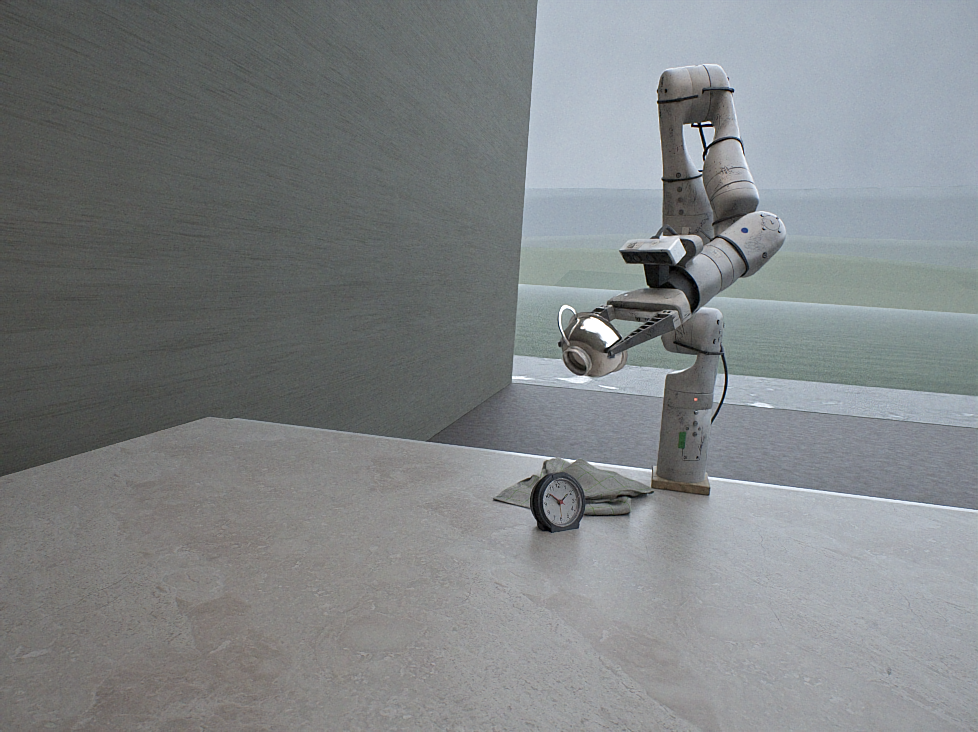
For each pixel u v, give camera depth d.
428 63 3.996
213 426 1.571
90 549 0.883
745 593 0.875
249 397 2.488
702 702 0.638
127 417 1.904
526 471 1.365
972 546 1.098
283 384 2.716
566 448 4.692
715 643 0.747
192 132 2.059
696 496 1.271
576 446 4.766
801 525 1.147
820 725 0.615
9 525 0.943
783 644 0.754
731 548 1.025
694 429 1.281
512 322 7.179
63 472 1.181
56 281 1.637
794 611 0.834
